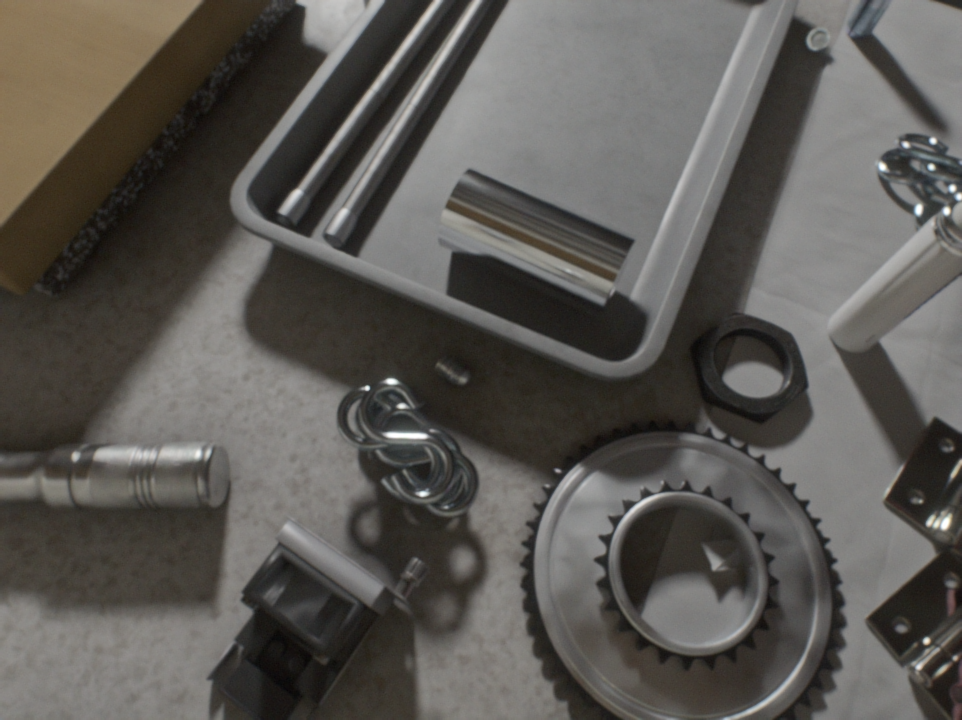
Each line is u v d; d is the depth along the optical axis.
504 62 0.394
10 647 0.269
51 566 0.282
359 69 0.371
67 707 0.261
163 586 0.279
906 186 0.366
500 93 0.385
